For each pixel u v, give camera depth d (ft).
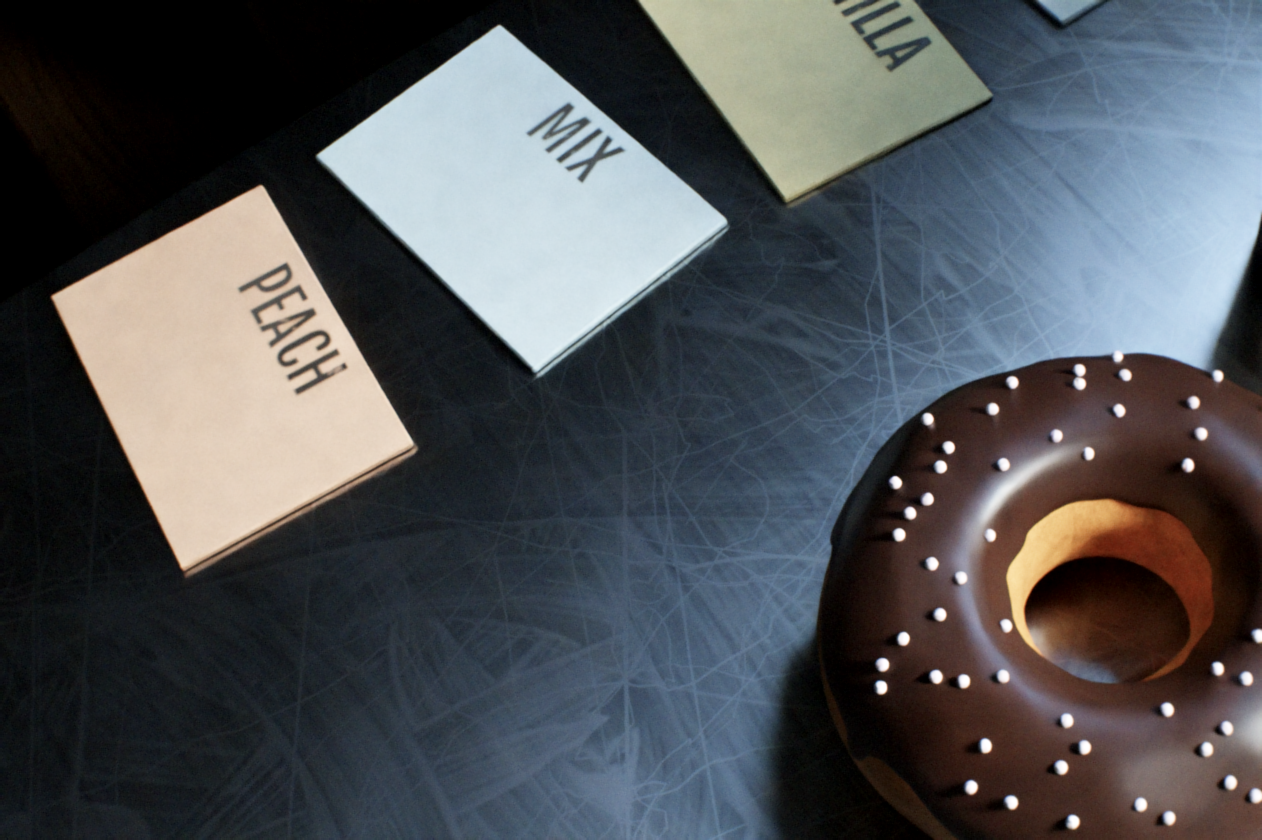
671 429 1.407
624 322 1.455
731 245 1.476
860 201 1.482
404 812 1.294
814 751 1.282
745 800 1.271
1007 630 1.169
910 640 1.170
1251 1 1.533
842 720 1.202
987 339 1.413
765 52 1.551
